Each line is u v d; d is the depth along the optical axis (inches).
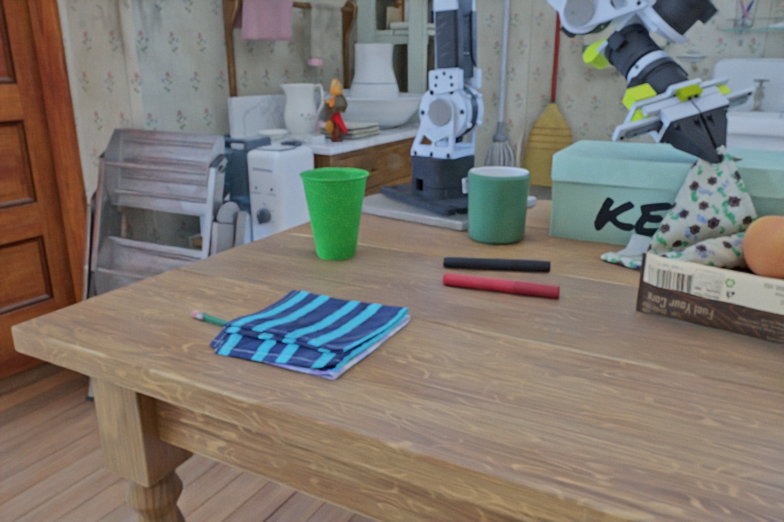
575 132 113.25
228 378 20.07
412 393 19.17
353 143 79.57
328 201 30.40
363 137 84.18
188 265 31.05
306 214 75.40
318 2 92.96
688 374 20.41
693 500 14.53
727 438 16.90
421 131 40.86
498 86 117.58
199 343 22.54
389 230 37.37
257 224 73.60
